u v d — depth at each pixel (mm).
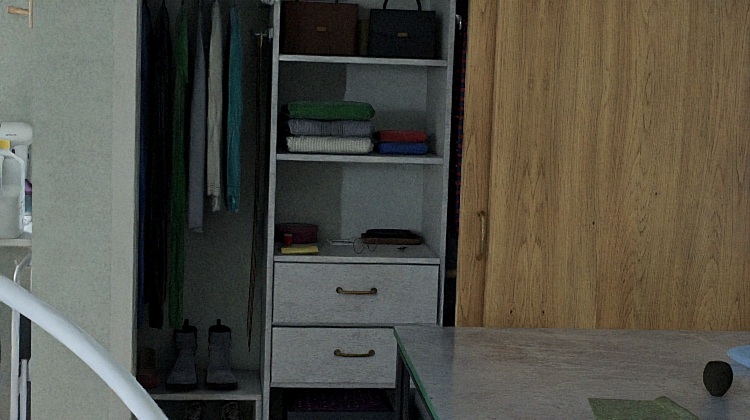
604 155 3942
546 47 3883
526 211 3933
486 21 3896
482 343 3620
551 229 3948
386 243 4545
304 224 4581
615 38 3904
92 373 3817
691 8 3921
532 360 3440
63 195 3749
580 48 3895
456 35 4448
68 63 3708
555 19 3876
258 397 4354
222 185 4588
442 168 4281
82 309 3792
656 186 3972
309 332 4260
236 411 4517
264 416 4292
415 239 4551
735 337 3819
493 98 3909
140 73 3823
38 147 3725
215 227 4602
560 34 3883
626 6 3897
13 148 4489
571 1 3876
